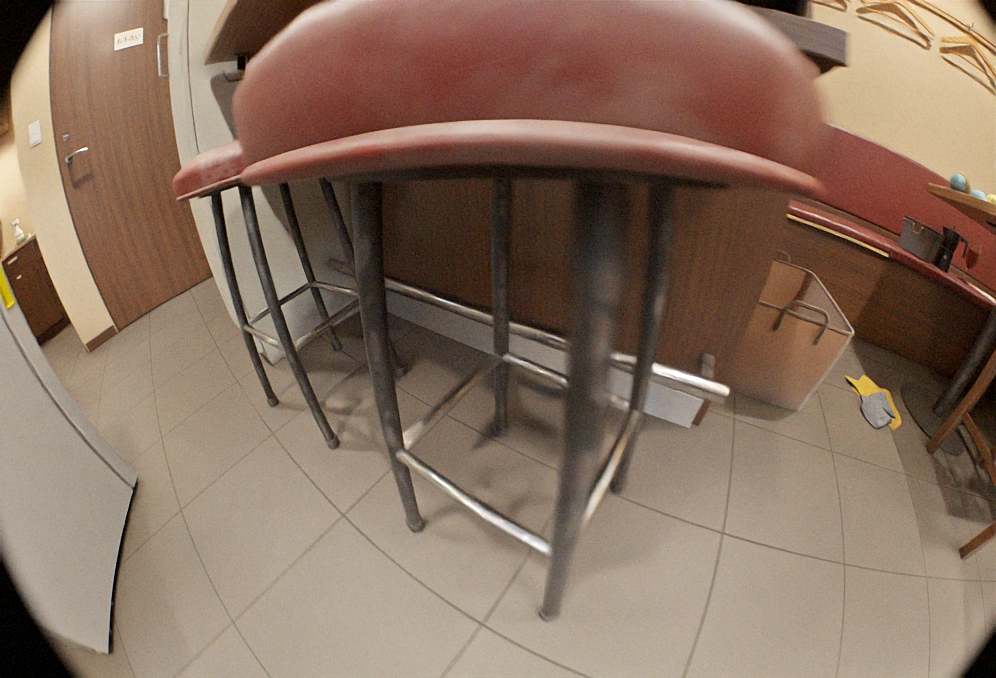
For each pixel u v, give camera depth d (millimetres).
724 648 250
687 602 327
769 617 268
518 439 613
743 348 634
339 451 563
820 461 488
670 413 628
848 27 509
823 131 63
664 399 620
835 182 909
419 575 381
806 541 354
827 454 498
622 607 338
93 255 664
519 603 353
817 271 905
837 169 876
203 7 244
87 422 254
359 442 587
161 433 498
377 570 378
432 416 365
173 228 1078
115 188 685
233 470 476
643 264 516
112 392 560
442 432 623
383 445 586
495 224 329
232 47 315
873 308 797
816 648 190
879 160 716
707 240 437
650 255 256
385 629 302
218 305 1083
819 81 761
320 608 306
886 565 239
